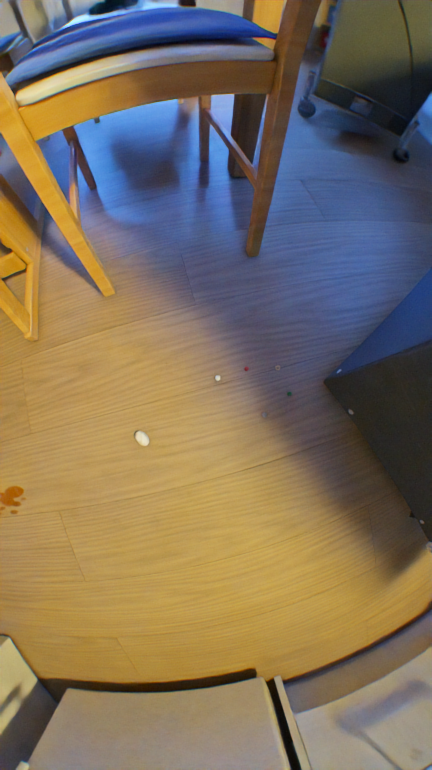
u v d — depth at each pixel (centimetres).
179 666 43.4
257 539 49.9
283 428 53.7
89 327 56.0
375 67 37.3
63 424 52.5
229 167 62.5
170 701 34.2
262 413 53.6
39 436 51.9
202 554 49.1
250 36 14.7
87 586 46.8
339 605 47.0
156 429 53.0
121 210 61.3
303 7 8.3
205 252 59.5
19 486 49.9
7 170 65.8
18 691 28.9
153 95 20.3
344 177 66.5
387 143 73.7
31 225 53.6
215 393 54.4
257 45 16.3
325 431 53.7
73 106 18.1
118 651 43.6
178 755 17.9
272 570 48.7
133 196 62.2
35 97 14.3
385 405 32.5
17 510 48.9
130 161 64.9
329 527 50.4
